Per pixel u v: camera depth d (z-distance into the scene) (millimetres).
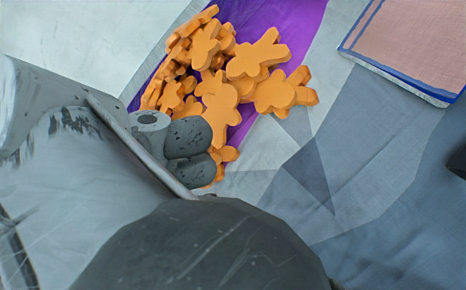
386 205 187
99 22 534
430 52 185
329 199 219
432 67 181
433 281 153
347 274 188
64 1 460
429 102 187
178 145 113
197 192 317
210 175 144
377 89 219
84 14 501
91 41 555
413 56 193
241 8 373
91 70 609
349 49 233
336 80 247
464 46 170
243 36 350
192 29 319
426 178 174
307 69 259
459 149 165
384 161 199
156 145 107
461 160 149
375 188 197
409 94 199
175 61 331
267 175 265
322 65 262
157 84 372
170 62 325
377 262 178
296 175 246
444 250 154
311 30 283
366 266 182
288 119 269
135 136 97
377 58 213
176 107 328
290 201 241
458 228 153
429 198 169
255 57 263
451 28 179
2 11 418
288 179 250
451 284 147
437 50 182
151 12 594
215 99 275
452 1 184
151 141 104
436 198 166
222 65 338
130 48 635
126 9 551
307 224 224
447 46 178
